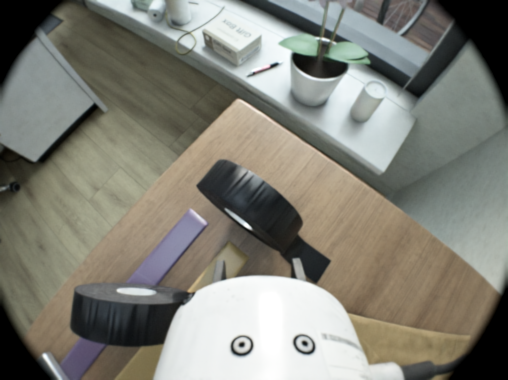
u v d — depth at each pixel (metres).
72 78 1.046
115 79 1.407
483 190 0.475
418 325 0.192
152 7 0.804
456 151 0.695
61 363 0.186
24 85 0.864
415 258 0.210
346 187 0.231
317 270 0.208
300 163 0.239
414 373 0.069
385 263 0.209
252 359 0.060
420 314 0.195
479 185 0.502
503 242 0.328
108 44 1.509
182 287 0.207
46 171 1.234
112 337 0.121
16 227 1.141
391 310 0.197
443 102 0.607
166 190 0.234
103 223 1.141
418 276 0.205
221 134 0.251
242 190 0.144
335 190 0.230
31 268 1.077
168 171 0.240
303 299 0.081
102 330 0.122
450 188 0.632
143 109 1.331
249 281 0.089
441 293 0.199
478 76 0.475
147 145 1.262
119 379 0.184
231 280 0.092
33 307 1.020
